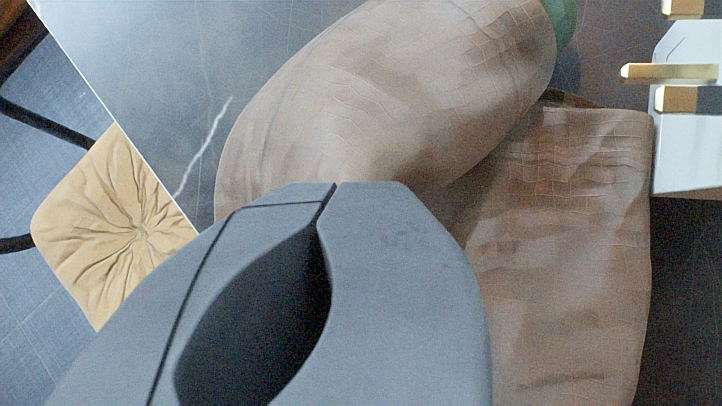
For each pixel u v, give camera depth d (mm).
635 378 196
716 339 225
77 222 613
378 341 83
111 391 81
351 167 157
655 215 232
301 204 127
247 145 232
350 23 210
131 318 94
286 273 115
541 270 211
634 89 234
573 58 240
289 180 183
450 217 224
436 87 184
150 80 299
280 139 198
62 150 1224
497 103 196
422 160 176
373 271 98
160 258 592
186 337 88
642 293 202
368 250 105
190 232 576
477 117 190
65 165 1221
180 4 294
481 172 226
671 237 230
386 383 77
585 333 198
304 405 76
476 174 226
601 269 207
